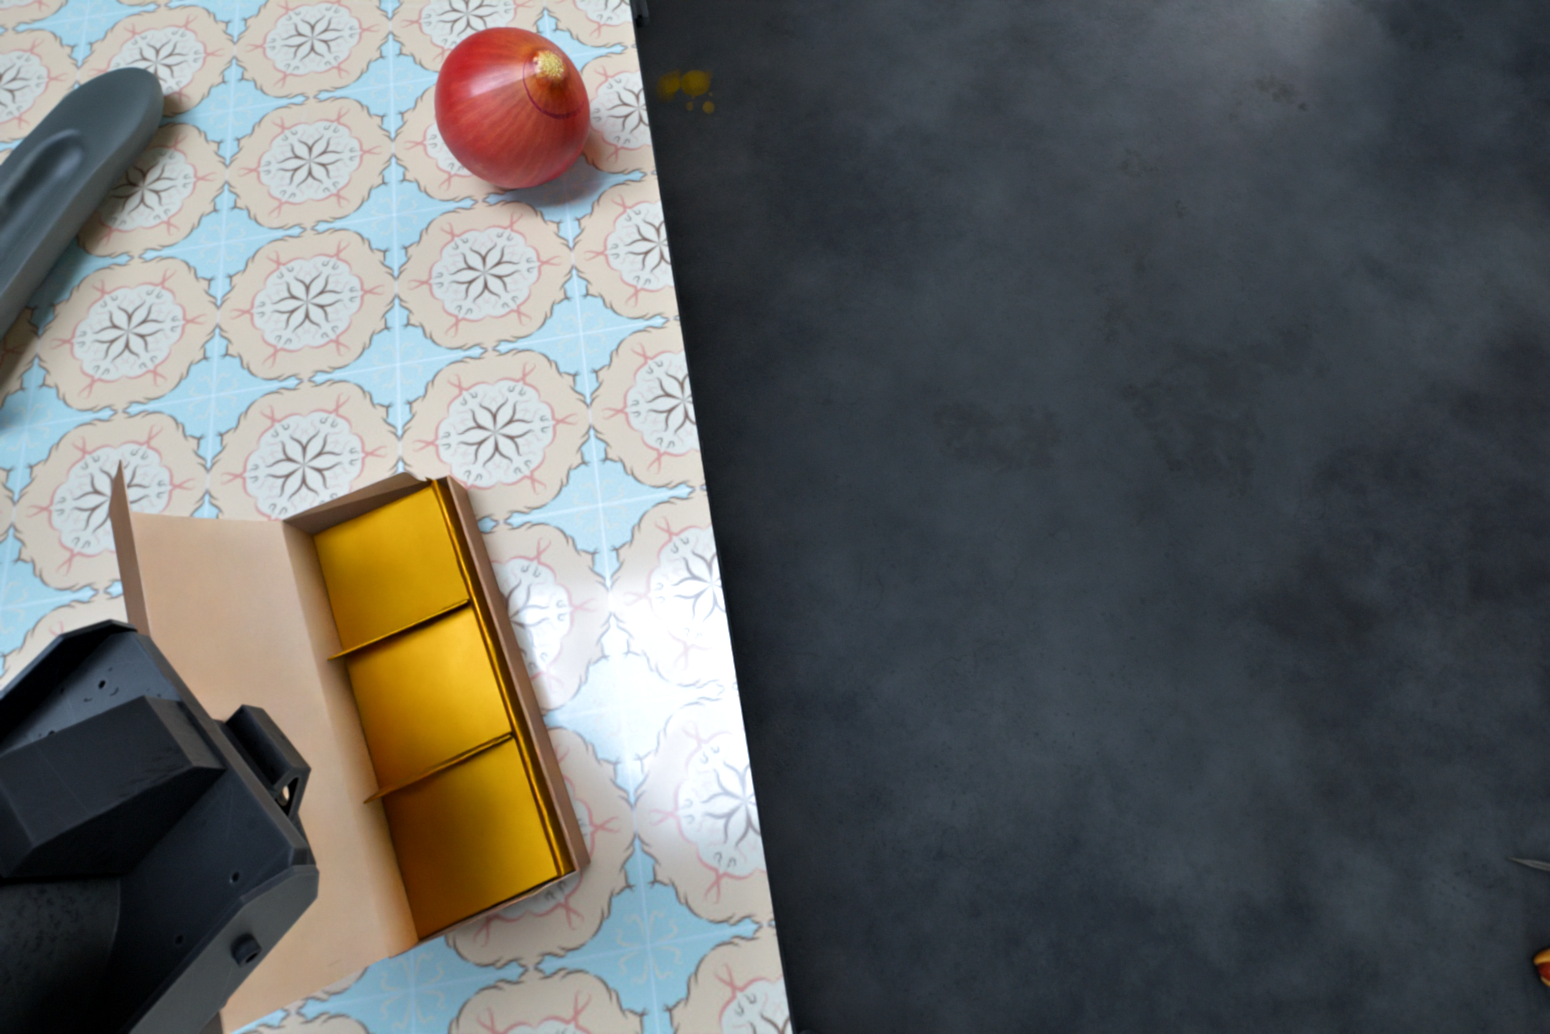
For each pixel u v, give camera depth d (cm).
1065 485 117.2
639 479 35.8
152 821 16.6
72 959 15.5
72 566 35.4
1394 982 95.5
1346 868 99.6
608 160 41.7
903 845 102.2
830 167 137.4
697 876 30.5
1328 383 121.1
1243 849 100.7
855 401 122.8
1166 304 126.5
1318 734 104.8
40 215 38.9
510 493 35.8
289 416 37.5
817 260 131.3
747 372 125.0
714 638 33.4
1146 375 122.5
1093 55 143.5
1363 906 98.2
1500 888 98.3
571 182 41.3
